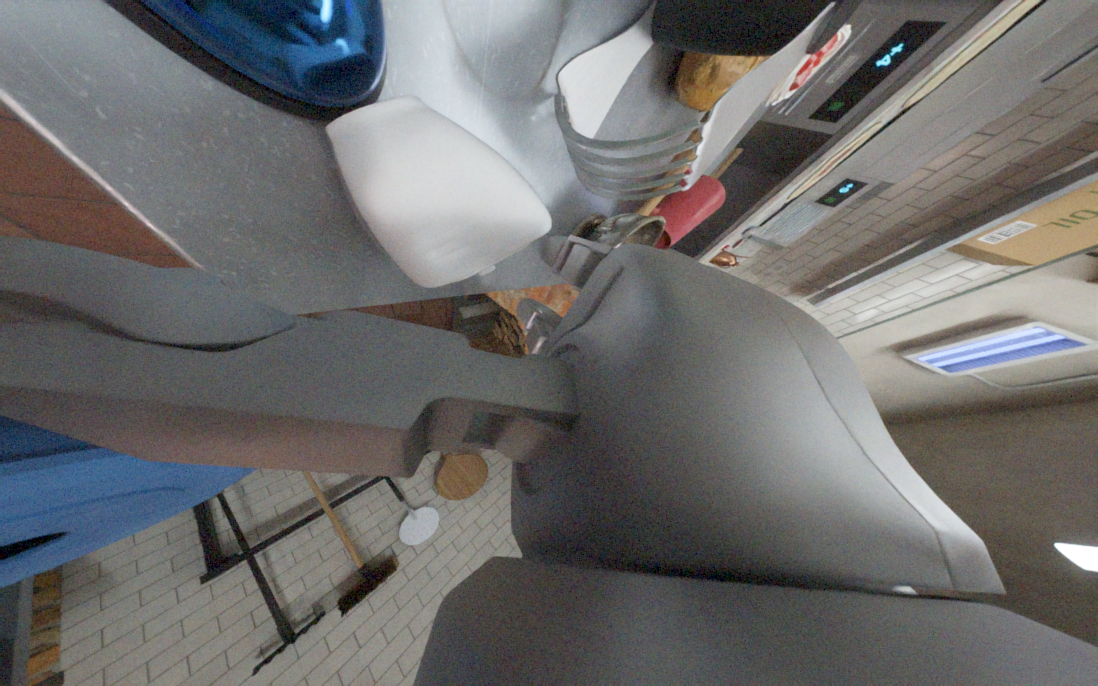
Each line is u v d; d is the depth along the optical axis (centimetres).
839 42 19.6
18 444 30.3
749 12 11.0
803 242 138.7
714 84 16.2
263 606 89.5
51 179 41.7
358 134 7.8
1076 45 64.1
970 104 76.0
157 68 7.1
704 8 11.7
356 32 6.5
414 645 93.3
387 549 111.4
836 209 103.1
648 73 16.3
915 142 84.7
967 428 124.6
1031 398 115.1
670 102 19.6
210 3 5.3
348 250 14.7
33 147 38.7
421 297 22.0
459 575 112.2
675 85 17.9
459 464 144.2
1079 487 86.7
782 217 114.6
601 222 27.1
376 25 6.8
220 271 11.9
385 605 98.6
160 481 40.6
